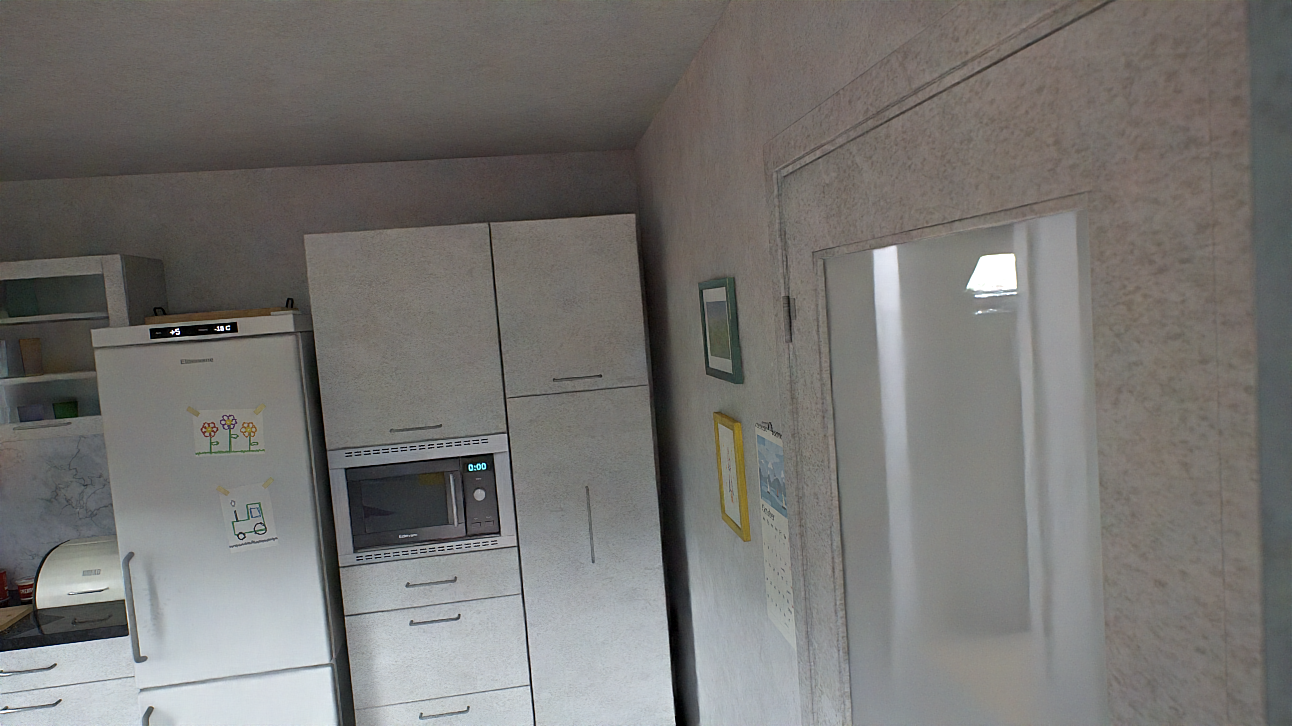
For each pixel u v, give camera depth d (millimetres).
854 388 1374
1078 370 807
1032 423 890
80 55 1859
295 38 1859
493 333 2850
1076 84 749
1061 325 827
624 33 2001
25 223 3158
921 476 1161
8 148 2643
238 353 2647
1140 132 678
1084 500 816
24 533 3209
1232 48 568
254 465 2674
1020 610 945
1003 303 924
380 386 2804
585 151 3449
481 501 2873
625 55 2176
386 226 3353
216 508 2665
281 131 2701
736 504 2159
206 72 2046
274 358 2664
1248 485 587
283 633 2718
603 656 2974
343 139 2884
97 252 3201
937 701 1173
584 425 2915
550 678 2950
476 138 3036
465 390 2847
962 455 1043
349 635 2838
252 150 2944
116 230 3206
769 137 1651
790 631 1795
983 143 905
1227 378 596
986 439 984
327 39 1881
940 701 1164
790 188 1552
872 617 1385
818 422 1513
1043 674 911
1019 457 920
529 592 2921
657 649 3002
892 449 1248
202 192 3244
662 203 2928
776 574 1867
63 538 3231
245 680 2711
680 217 2626
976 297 978
